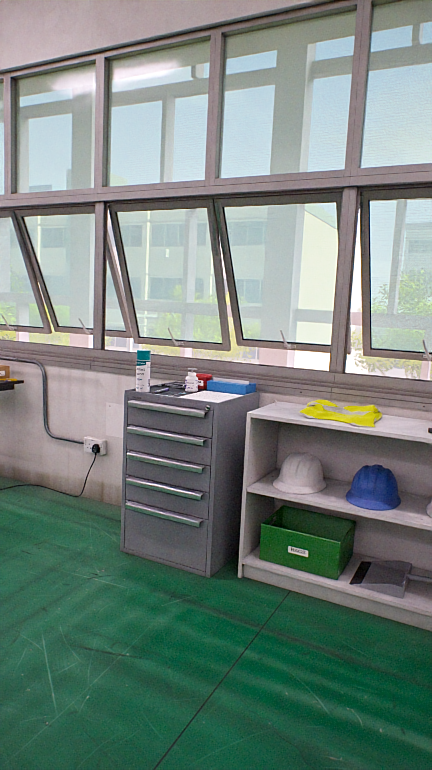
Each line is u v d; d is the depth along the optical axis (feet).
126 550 8.526
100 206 10.223
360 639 6.547
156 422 8.020
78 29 9.859
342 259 8.246
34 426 11.369
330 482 8.164
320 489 7.744
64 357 10.876
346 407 7.829
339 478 8.302
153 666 5.866
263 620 6.849
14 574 7.690
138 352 8.177
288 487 7.662
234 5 8.464
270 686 5.643
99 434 10.580
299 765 4.672
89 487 10.835
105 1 9.537
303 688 5.638
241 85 13.620
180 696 5.432
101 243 10.298
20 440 11.602
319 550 7.458
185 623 6.699
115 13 9.467
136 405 8.019
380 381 8.116
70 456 10.987
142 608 6.985
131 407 8.203
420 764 4.745
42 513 9.961
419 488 7.772
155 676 5.709
